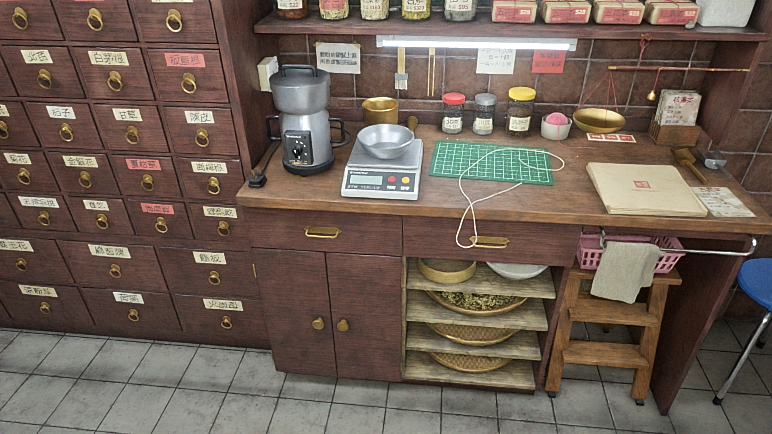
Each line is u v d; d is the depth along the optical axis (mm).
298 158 1425
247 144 1480
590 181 1438
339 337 1707
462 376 1801
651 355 1747
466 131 1732
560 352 1785
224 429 1747
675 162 1526
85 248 1793
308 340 1734
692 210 1269
